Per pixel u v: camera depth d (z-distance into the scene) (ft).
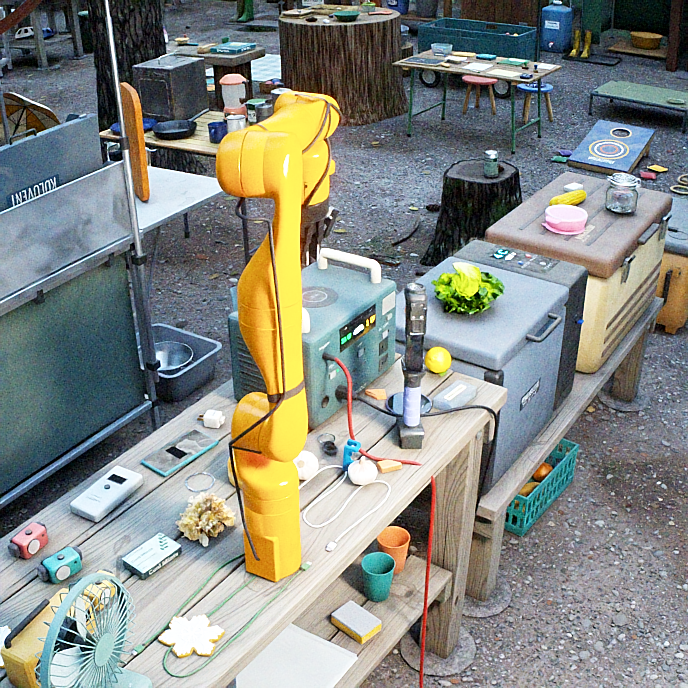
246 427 4.617
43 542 5.522
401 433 5.971
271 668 6.558
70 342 9.570
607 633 7.844
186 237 16.160
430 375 6.760
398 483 5.743
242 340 6.265
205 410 6.639
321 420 6.257
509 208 13.743
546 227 8.846
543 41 27.378
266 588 5.088
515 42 21.700
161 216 9.945
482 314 7.305
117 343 10.124
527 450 8.041
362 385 6.554
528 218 9.082
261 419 4.465
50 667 3.797
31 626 4.598
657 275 9.866
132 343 10.312
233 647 4.748
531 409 7.768
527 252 8.231
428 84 23.917
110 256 9.449
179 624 4.885
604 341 8.789
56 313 9.283
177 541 5.487
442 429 6.178
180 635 4.816
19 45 30.916
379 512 5.531
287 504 4.851
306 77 21.175
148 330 10.158
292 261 4.086
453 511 6.901
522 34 21.794
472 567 8.193
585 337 8.752
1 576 5.361
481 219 13.674
